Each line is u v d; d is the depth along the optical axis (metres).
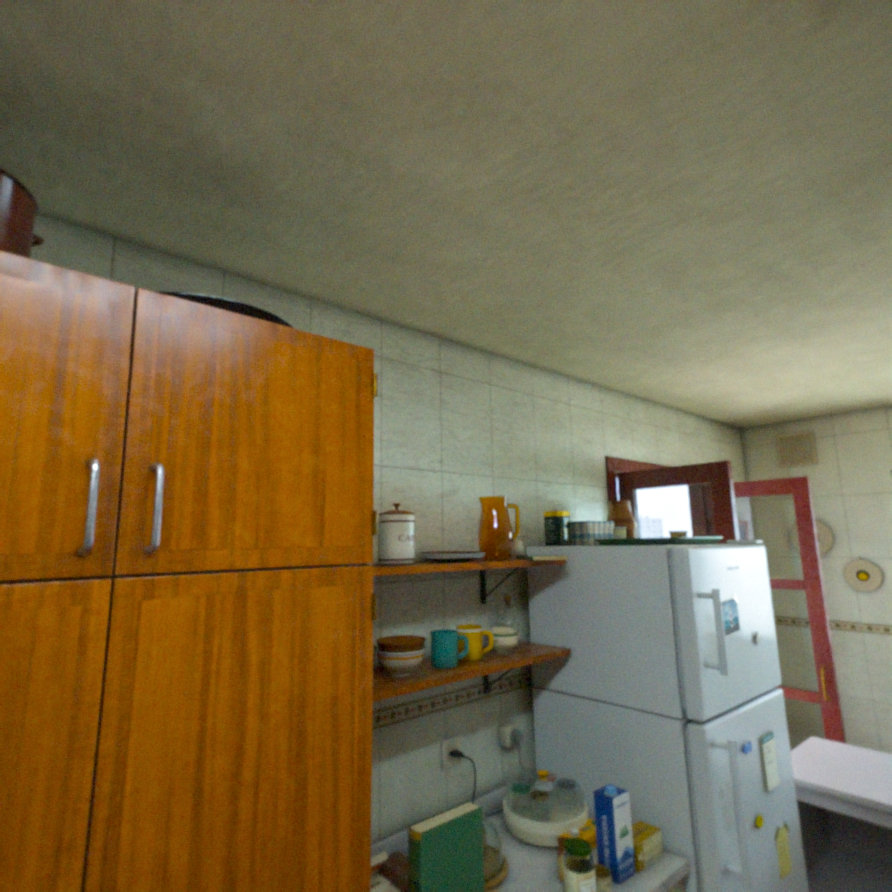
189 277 1.423
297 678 0.870
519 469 2.172
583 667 1.839
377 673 1.548
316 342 0.975
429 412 1.901
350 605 0.948
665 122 0.989
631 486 2.557
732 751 1.521
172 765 0.743
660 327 1.928
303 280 1.539
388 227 1.291
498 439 2.115
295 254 1.403
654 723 1.649
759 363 2.348
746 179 1.150
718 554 1.759
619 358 2.244
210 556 0.809
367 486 1.005
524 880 1.442
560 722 1.884
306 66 0.861
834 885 2.104
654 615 1.679
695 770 1.553
